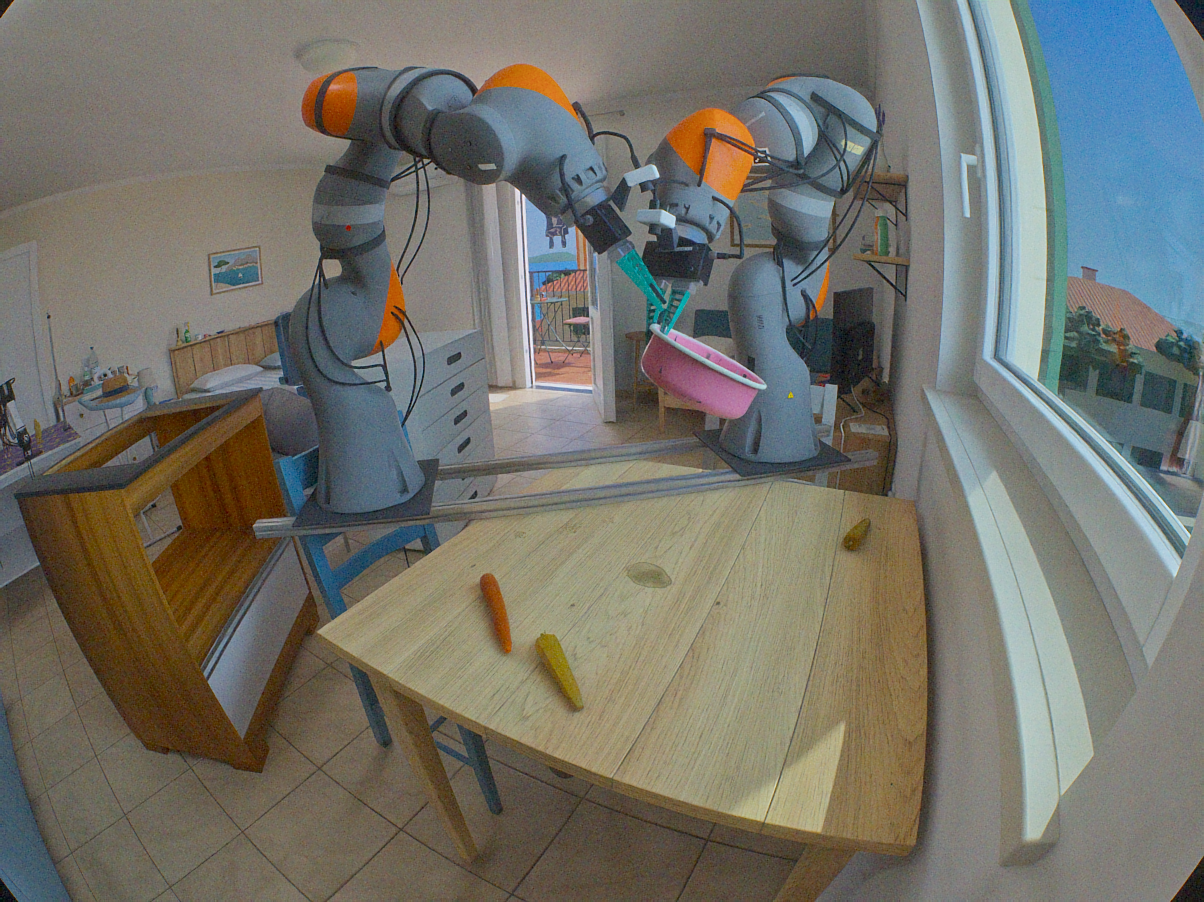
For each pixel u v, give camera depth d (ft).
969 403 2.876
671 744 1.659
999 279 2.489
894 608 2.218
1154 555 0.671
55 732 2.978
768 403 3.631
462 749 4.265
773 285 3.320
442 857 3.138
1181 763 0.202
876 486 5.711
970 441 2.249
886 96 6.237
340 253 2.697
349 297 2.880
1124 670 0.721
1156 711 0.333
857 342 6.512
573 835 3.407
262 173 13.151
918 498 3.440
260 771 3.623
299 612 5.434
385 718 4.563
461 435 8.170
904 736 1.506
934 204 3.110
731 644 2.142
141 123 6.150
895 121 5.403
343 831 3.230
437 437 7.307
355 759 4.017
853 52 7.254
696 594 2.506
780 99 2.284
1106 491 0.995
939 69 2.360
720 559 2.784
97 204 8.324
